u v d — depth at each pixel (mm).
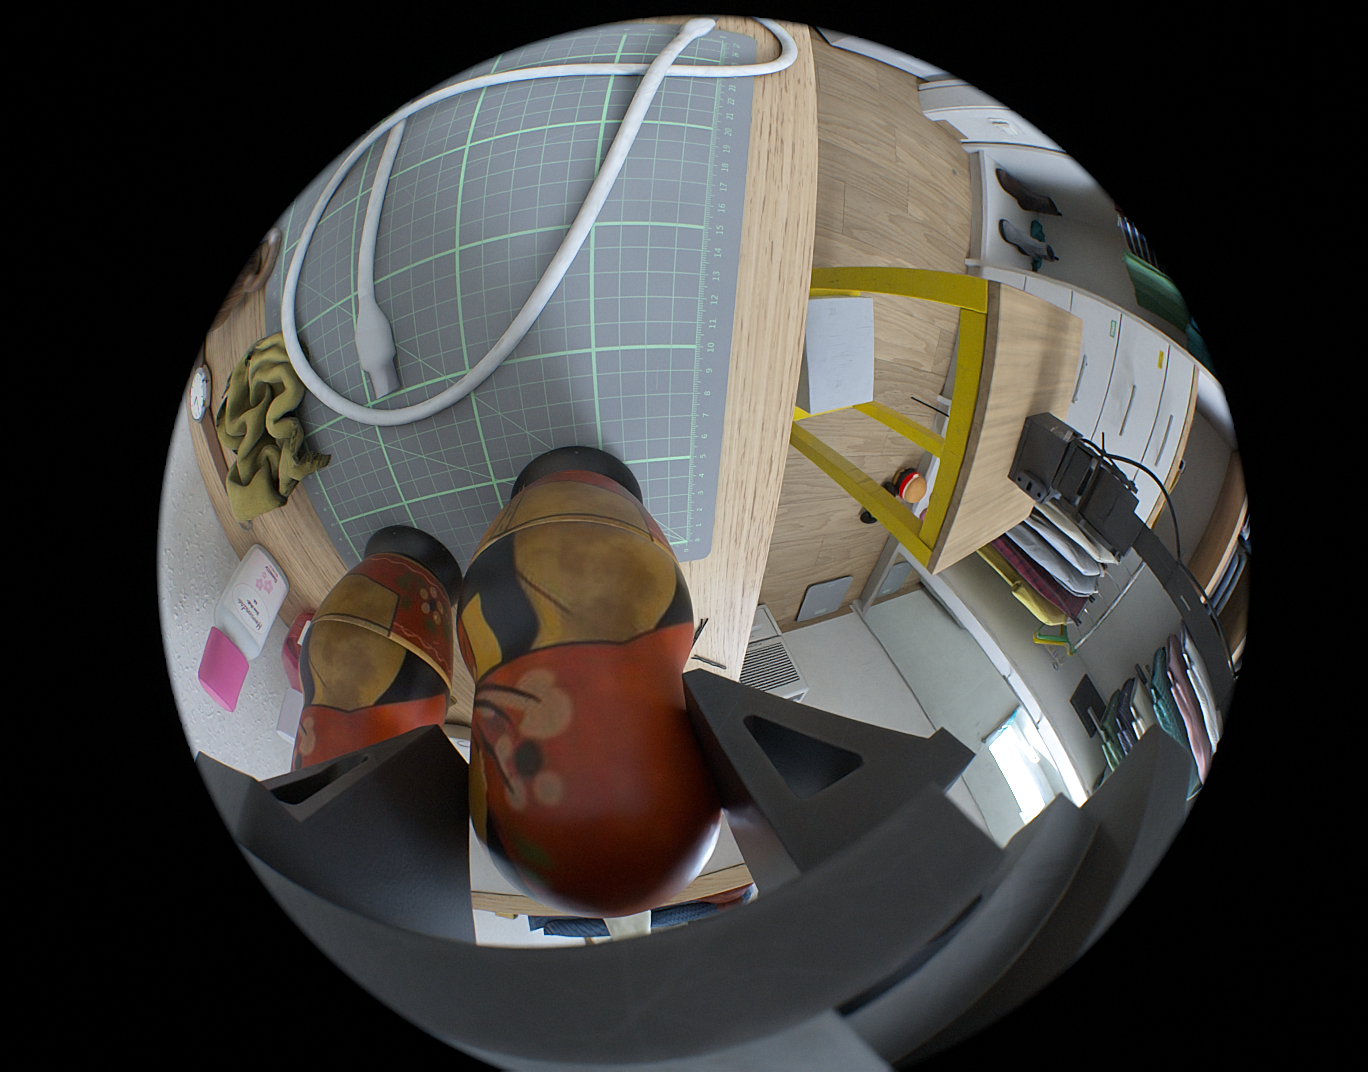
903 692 1462
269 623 71
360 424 79
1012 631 965
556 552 67
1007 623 997
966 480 296
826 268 333
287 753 68
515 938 195
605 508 85
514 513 79
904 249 599
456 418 99
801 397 705
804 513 1268
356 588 78
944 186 380
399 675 76
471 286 68
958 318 793
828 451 626
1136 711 315
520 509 80
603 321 95
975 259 578
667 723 57
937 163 304
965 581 1183
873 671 1569
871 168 384
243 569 53
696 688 58
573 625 63
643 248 80
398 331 65
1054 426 229
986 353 195
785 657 1357
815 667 1601
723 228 80
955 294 187
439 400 87
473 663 64
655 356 110
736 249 87
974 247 546
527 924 242
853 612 1877
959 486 311
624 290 89
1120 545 149
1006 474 313
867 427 1063
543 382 104
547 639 60
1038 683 770
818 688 1510
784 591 1589
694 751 58
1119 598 507
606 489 97
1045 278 353
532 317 82
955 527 349
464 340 81
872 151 330
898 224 532
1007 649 904
